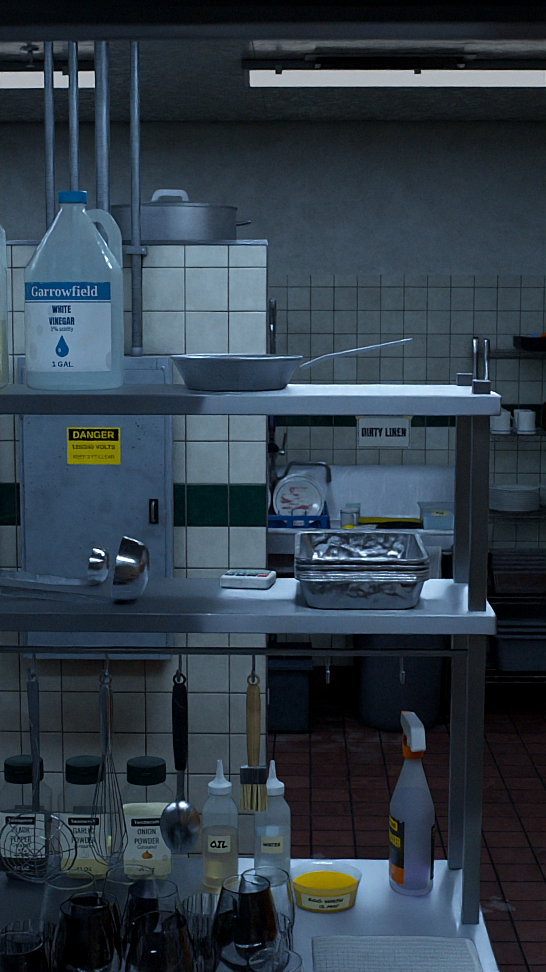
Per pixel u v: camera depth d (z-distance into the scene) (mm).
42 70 5009
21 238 6709
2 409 2088
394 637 6274
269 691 6290
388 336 6719
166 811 2162
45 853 2348
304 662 6331
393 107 6157
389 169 6627
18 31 821
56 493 3549
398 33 828
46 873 2195
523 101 5957
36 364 2171
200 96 5846
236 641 3693
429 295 6691
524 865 4809
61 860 2334
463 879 2185
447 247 6662
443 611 2131
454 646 2361
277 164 6638
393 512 6764
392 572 2109
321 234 6671
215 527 3659
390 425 6766
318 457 6795
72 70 3482
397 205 6645
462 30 818
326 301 6707
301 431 6782
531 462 6771
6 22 807
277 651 2153
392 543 2358
